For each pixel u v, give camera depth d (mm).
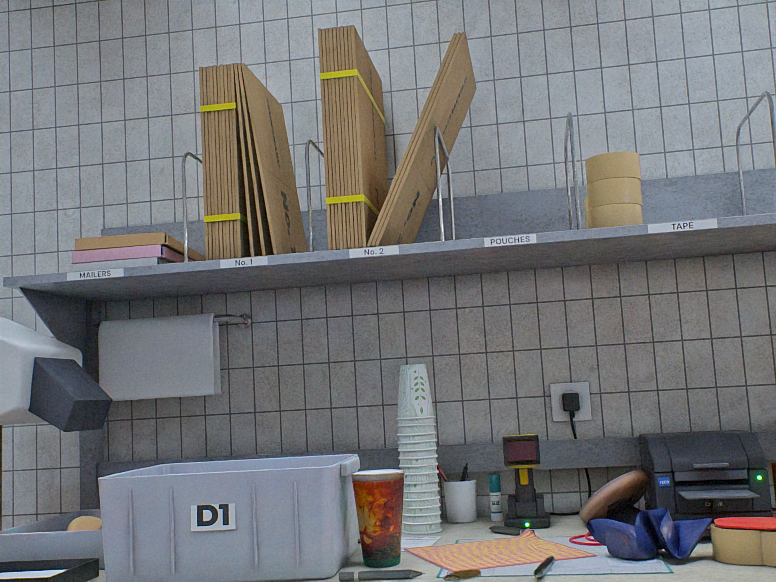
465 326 2050
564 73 2075
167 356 2024
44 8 2307
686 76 2030
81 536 1590
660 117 2029
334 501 1400
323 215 2119
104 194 2228
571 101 2065
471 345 2043
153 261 1864
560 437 1991
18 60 2304
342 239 1751
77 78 2272
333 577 1392
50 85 2282
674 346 1972
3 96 2300
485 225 2055
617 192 1708
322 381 2090
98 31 2277
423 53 2134
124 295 2086
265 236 1821
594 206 1732
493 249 1724
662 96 2033
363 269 1888
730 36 2023
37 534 1602
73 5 2295
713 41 2028
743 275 1965
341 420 2073
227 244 1814
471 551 1535
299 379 2099
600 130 2048
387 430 2054
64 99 2272
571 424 1965
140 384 2028
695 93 2022
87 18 2285
